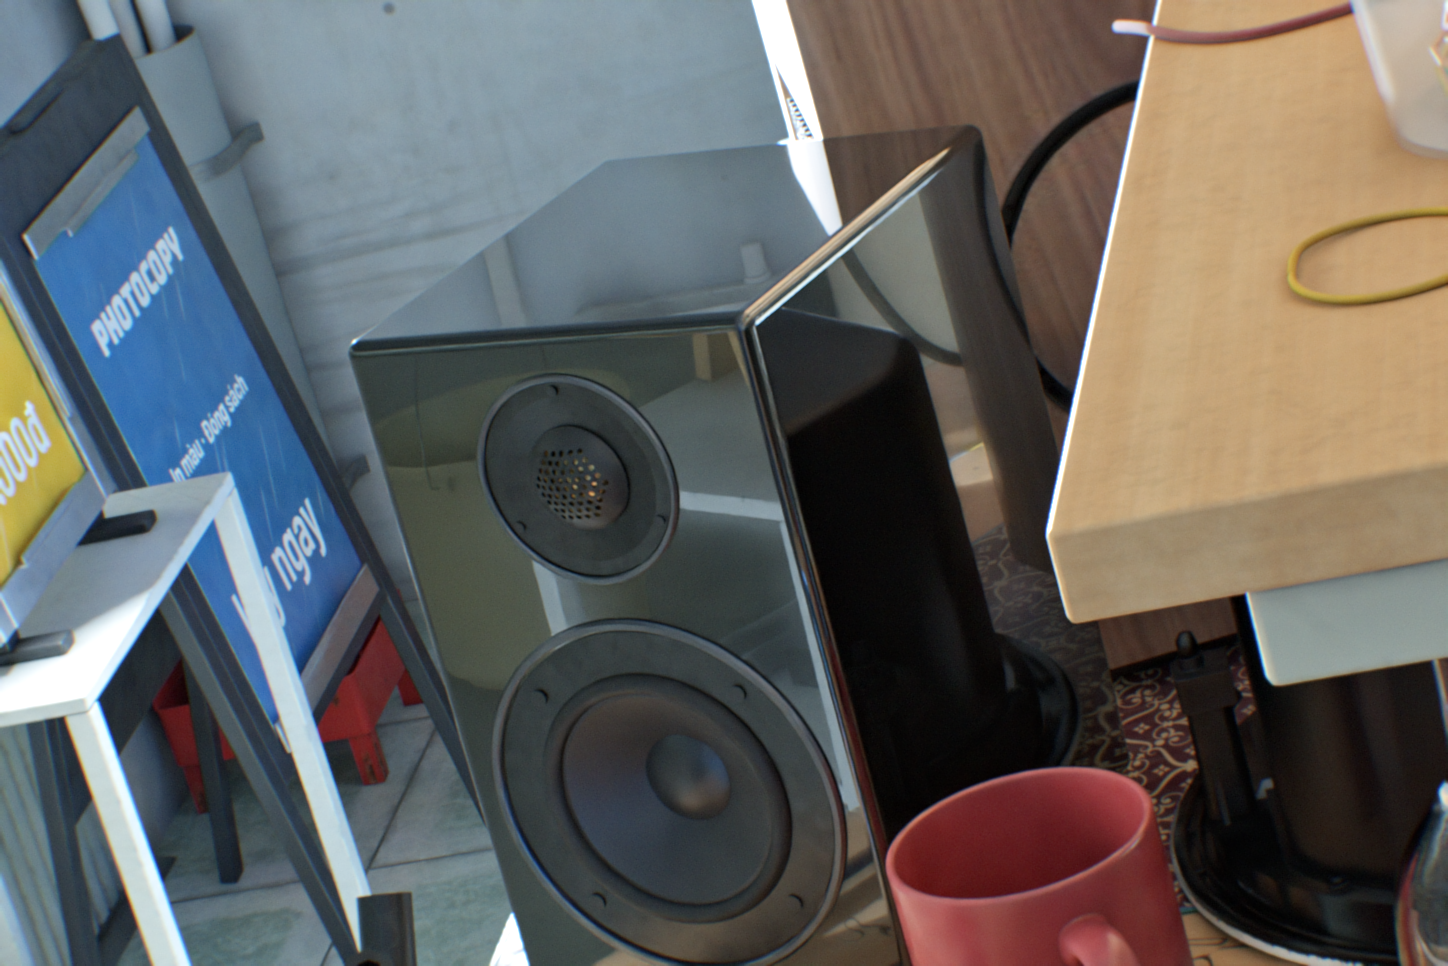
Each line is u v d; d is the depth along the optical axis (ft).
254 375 11.334
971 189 4.603
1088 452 2.444
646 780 4.547
